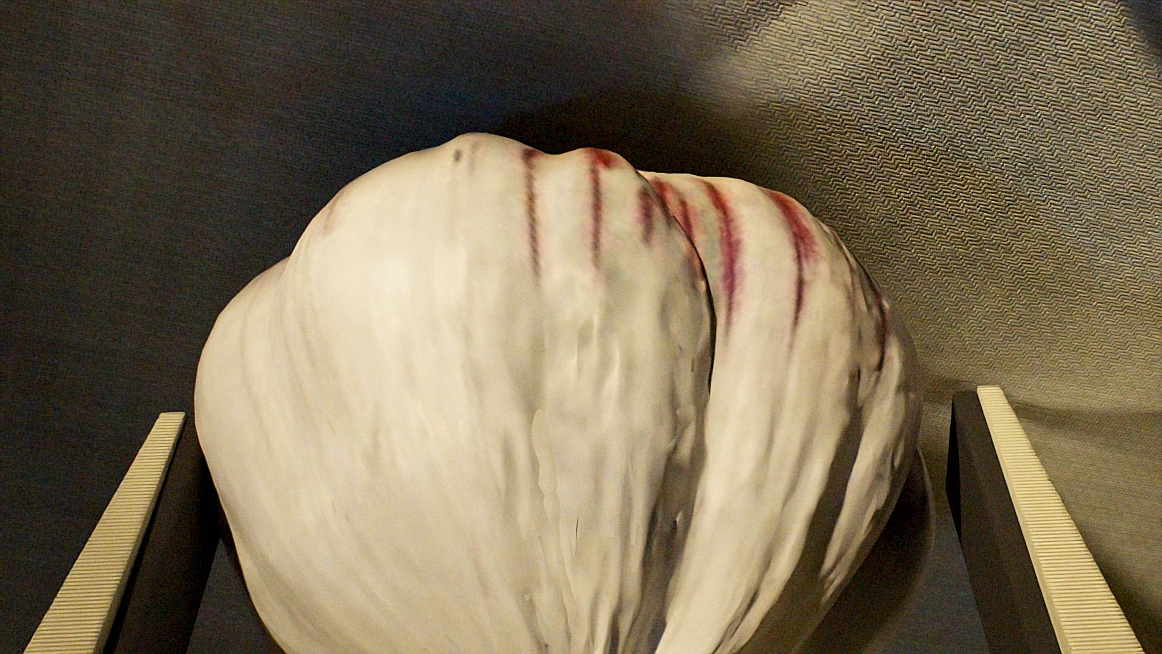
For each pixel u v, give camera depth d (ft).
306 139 0.477
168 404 0.548
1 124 0.464
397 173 0.415
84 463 0.565
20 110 0.462
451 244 0.391
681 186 0.434
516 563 0.382
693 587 0.395
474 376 0.382
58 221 0.490
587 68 0.468
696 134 0.487
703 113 0.482
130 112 0.465
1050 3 0.465
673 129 0.485
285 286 0.409
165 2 0.441
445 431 0.381
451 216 0.395
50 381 0.536
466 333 0.384
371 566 0.389
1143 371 0.577
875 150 0.497
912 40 0.470
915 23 0.466
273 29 0.450
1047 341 0.562
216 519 0.432
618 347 0.386
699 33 0.462
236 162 0.481
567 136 0.484
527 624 0.385
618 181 0.411
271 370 0.410
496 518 0.379
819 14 0.461
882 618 0.442
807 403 0.405
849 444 0.413
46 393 0.540
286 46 0.454
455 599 0.385
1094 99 0.490
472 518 0.379
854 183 0.506
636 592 0.388
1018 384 0.576
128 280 0.509
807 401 0.405
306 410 0.397
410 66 0.462
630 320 0.389
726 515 0.395
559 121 0.480
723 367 0.403
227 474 0.414
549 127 0.481
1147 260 0.539
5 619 0.622
